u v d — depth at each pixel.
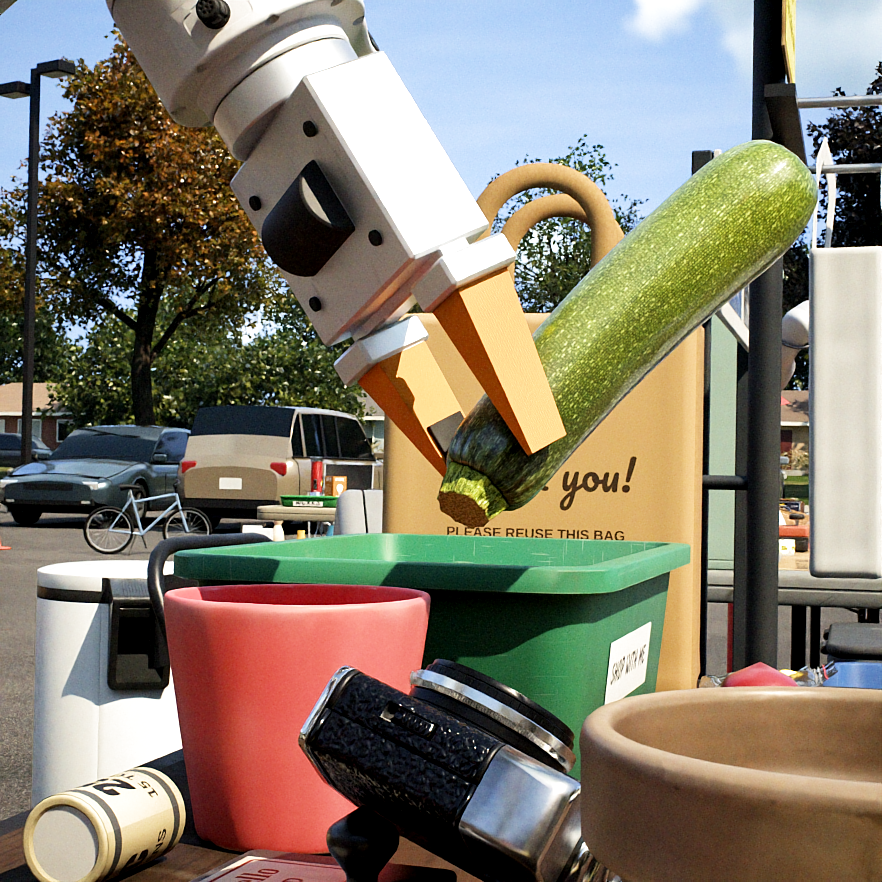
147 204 41.953
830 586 2.325
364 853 0.435
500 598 0.688
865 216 39.876
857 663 1.883
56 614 2.778
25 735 5.002
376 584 0.693
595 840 0.279
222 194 41.380
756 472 1.393
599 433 1.006
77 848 0.523
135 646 2.724
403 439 1.030
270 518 5.632
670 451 0.996
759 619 1.388
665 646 0.994
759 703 0.342
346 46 0.597
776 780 0.245
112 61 45.172
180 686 0.594
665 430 0.998
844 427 1.408
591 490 1.006
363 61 0.577
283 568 0.706
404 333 0.623
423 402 0.616
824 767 0.342
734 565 2.279
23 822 0.628
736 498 2.281
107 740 2.735
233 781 0.578
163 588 2.000
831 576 1.408
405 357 0.620
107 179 41.752
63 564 2.884
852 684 1.878
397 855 0.586
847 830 0.239
